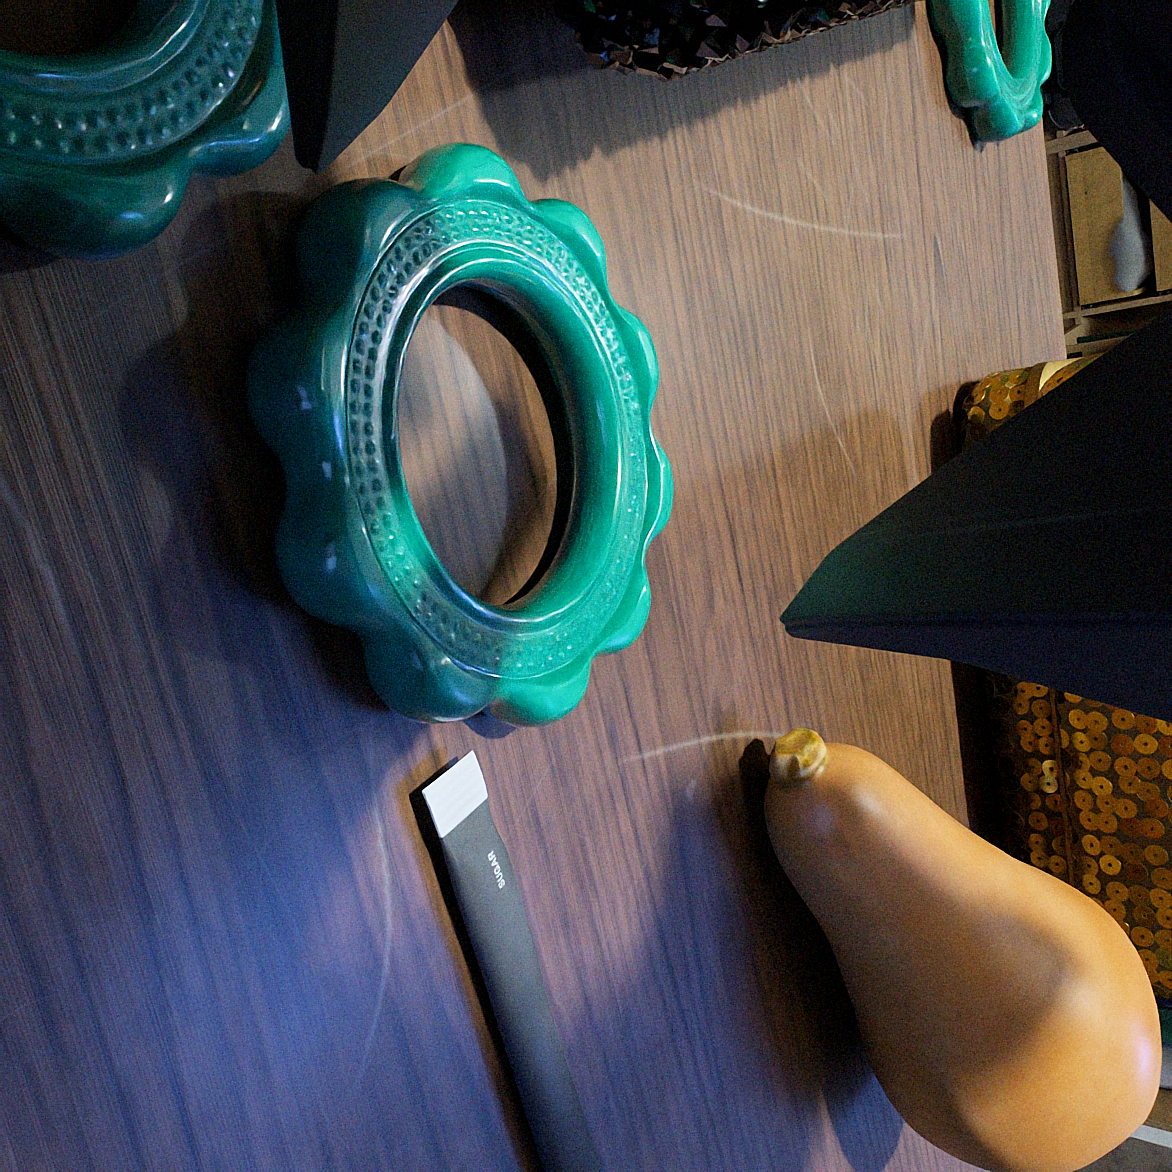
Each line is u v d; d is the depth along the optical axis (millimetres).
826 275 308
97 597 140
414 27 116
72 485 138
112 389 143
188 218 152
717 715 255
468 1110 188
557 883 208
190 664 150
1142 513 98
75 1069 137
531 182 210
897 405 345
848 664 311
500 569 199
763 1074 264
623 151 234
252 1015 156
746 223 274
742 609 266
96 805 139
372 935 173
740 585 266
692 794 246
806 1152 279
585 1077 212
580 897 213
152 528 146
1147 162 58
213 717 152
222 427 155
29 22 137
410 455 183
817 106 307
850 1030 301
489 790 194
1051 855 384
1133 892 346
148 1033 144
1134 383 114
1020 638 103
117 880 141
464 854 182
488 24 202
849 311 320
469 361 195
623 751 226
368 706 174
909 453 351
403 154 184
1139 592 90
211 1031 151
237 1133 154
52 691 135
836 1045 294
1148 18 54
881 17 342
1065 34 58
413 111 186
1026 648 103
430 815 183
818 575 139
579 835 214
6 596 132
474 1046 189
